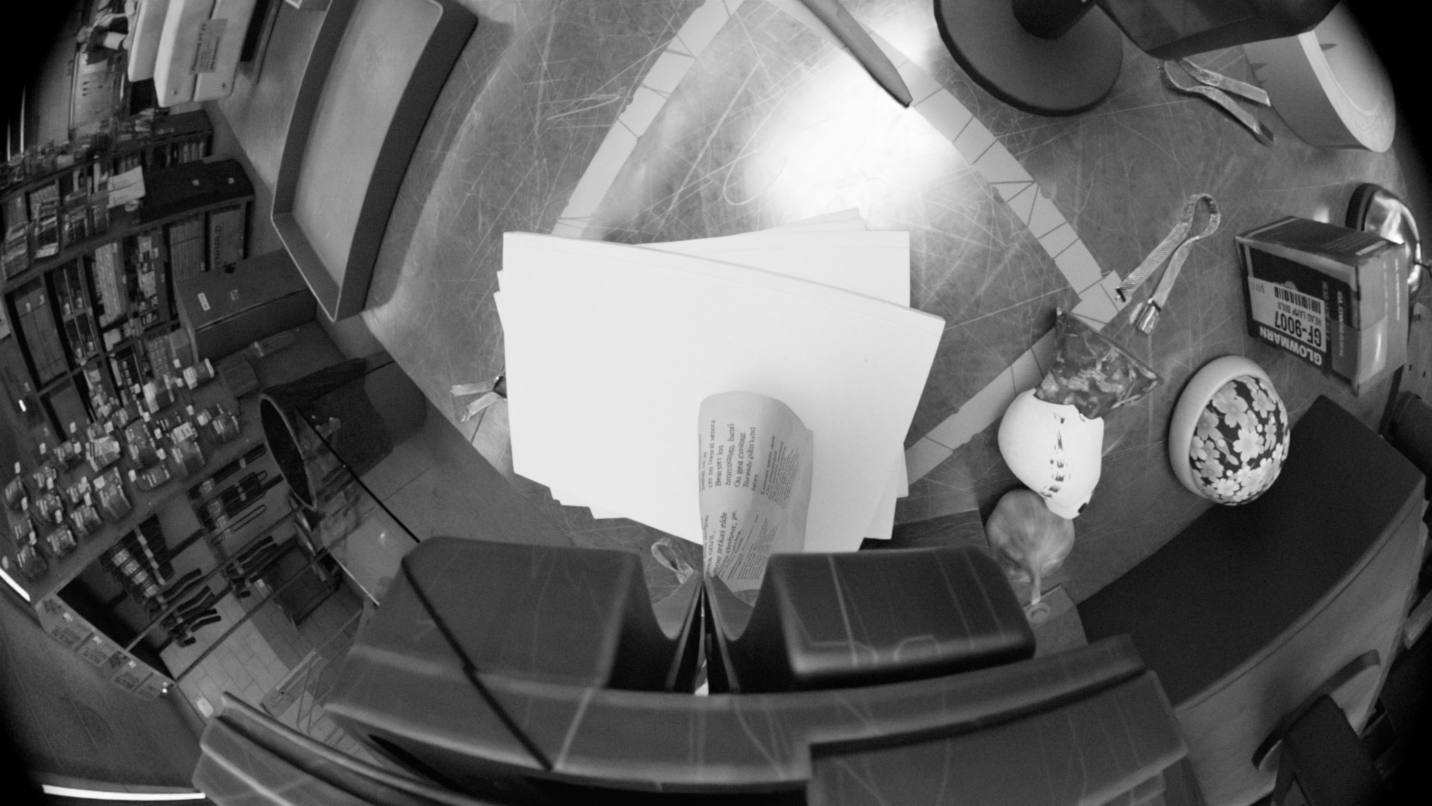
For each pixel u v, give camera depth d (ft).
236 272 4.960
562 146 0.742
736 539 0.444
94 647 1.945
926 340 0.539
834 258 0.566
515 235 0.665
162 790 2.247
